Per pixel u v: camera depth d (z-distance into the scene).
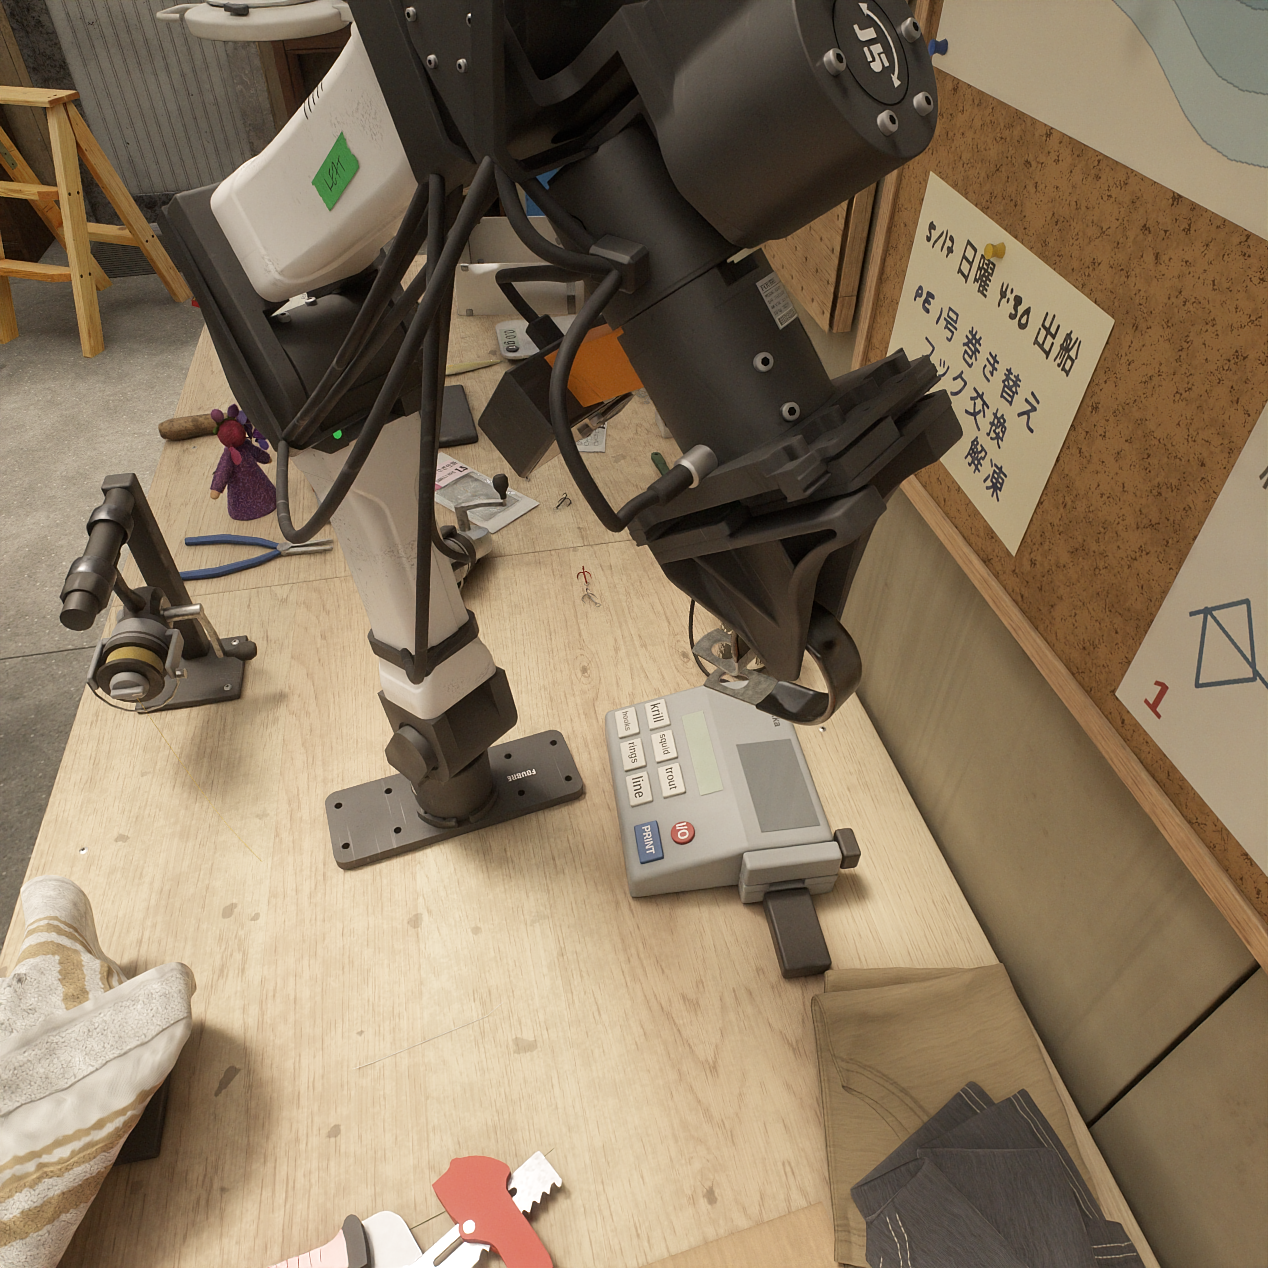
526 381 0.350
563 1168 0.526
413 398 0.495
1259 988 0.404
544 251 0.260
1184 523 0.394
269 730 0.775
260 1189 0.517
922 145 0.230
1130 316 0.408
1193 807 0.412
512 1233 0.484
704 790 0.672
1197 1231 0.465
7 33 3.234
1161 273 0.386
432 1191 0.517
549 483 1.056
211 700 0.795
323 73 3.535
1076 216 0.433
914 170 0.572
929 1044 0.571
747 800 0.660
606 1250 0.496
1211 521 0.378
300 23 0.833
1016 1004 0.588
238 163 3.742
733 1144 0.536
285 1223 0.504
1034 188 0.460
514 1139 0.538
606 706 0.797
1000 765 0.598
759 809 0.653
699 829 0.650
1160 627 0.416
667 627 0.873
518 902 0.655
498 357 1.295
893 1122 0.538
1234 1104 0.428
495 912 0.649
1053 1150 0.504
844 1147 0.530
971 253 0.522
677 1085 0.561
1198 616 0.392
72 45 3.352
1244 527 0.362
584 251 0.269
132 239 3.010
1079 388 0.448
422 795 0.675
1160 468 0.403
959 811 0.663
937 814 0.699
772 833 0.639
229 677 0.811
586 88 0.256
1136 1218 0.516
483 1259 0.492
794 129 0.218
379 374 0.476
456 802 0.675
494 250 1.536
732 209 0.245
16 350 2.945
